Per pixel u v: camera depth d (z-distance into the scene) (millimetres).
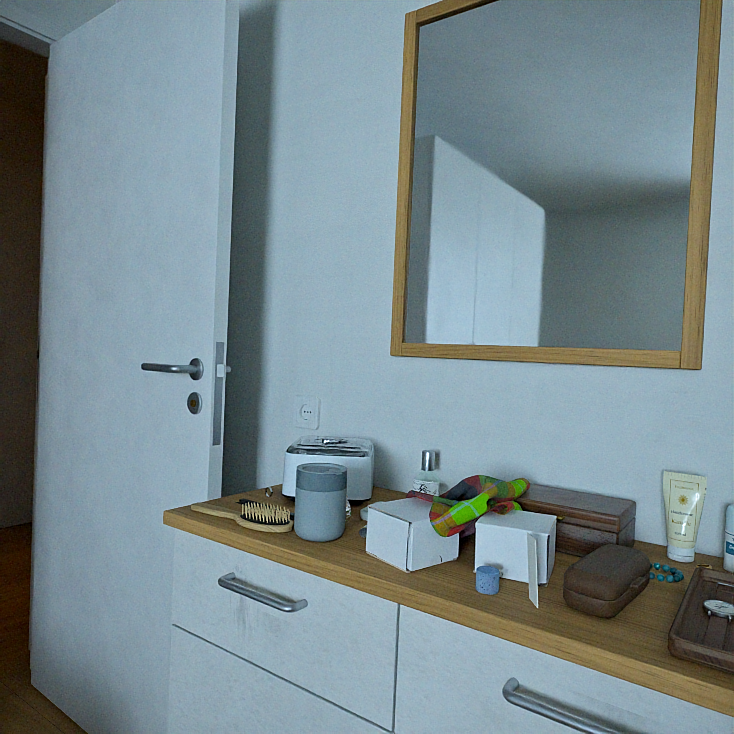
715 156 943
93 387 1612
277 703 911
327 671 852
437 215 1227
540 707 632
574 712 646
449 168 1211
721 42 939
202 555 1018
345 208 1385
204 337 1311
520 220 1121
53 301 1762
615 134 1021
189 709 1036
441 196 1221
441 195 1221
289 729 895
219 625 991
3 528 3344
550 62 1089
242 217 1593
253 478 1562
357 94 1366
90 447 1619
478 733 713
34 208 3389
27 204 3356
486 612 693
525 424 1125
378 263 1328
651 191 987
